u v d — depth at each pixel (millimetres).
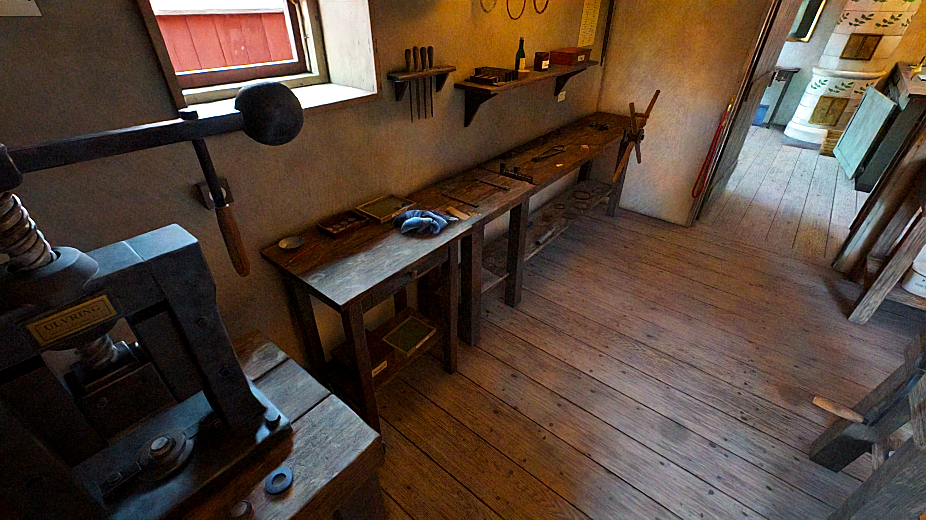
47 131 994
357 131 1680
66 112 1007
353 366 1514
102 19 999
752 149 5141
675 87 3074
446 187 2119
